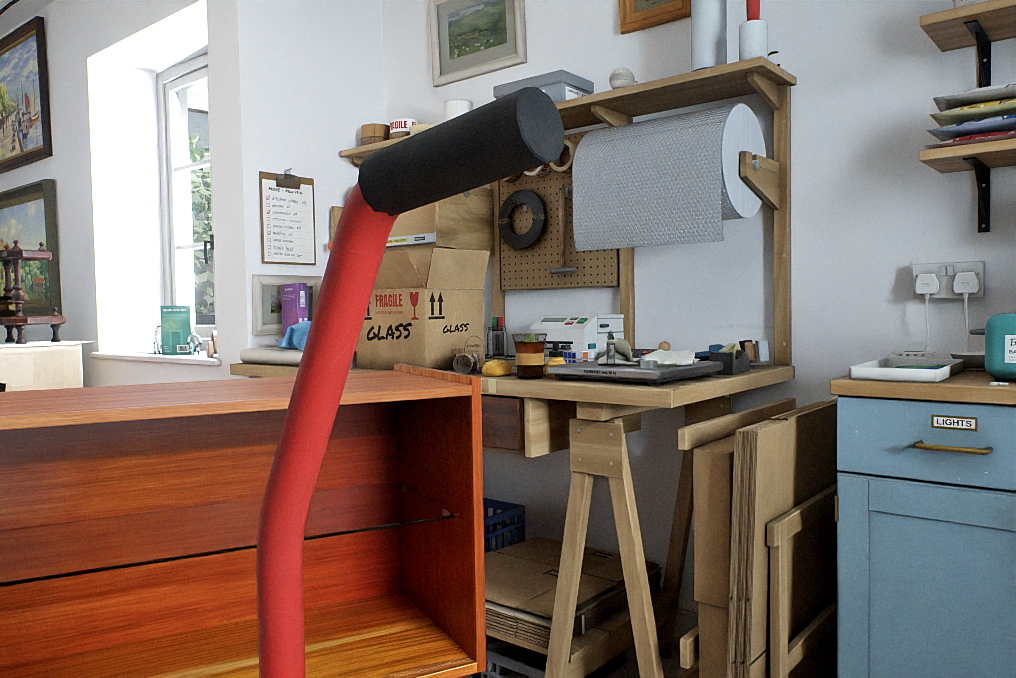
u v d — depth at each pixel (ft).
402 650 4.493
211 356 9.395
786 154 6.864
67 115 11.622
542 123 1.003
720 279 7.407
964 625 4.596
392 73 10.185
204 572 4.858
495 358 8.539
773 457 5.069
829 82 6.703
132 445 4.653
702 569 5.208
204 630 4.828
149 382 10.327
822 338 6.827
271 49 8.981
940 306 6.232
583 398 5.564
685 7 7.436
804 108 6.845
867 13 6.489
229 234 8.942
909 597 4.780
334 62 9.674
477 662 4.321
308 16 9.369
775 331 6.991
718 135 6.191
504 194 8.915
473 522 4.296
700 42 6.876
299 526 1.393
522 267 8.790
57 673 4.288
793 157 6.923
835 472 6.120
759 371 6.420
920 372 4.703
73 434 4.511
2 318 10.372
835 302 6.745
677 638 7.795
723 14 6.862
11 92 12.824
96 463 4.569
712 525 5.147
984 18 5.420
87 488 4.551
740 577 4.929
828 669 6.229
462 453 4.400
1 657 4.380
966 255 6.103
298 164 9.281
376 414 5.340
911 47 6.290
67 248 11.823
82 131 11.316
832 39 6.673
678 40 7.583
